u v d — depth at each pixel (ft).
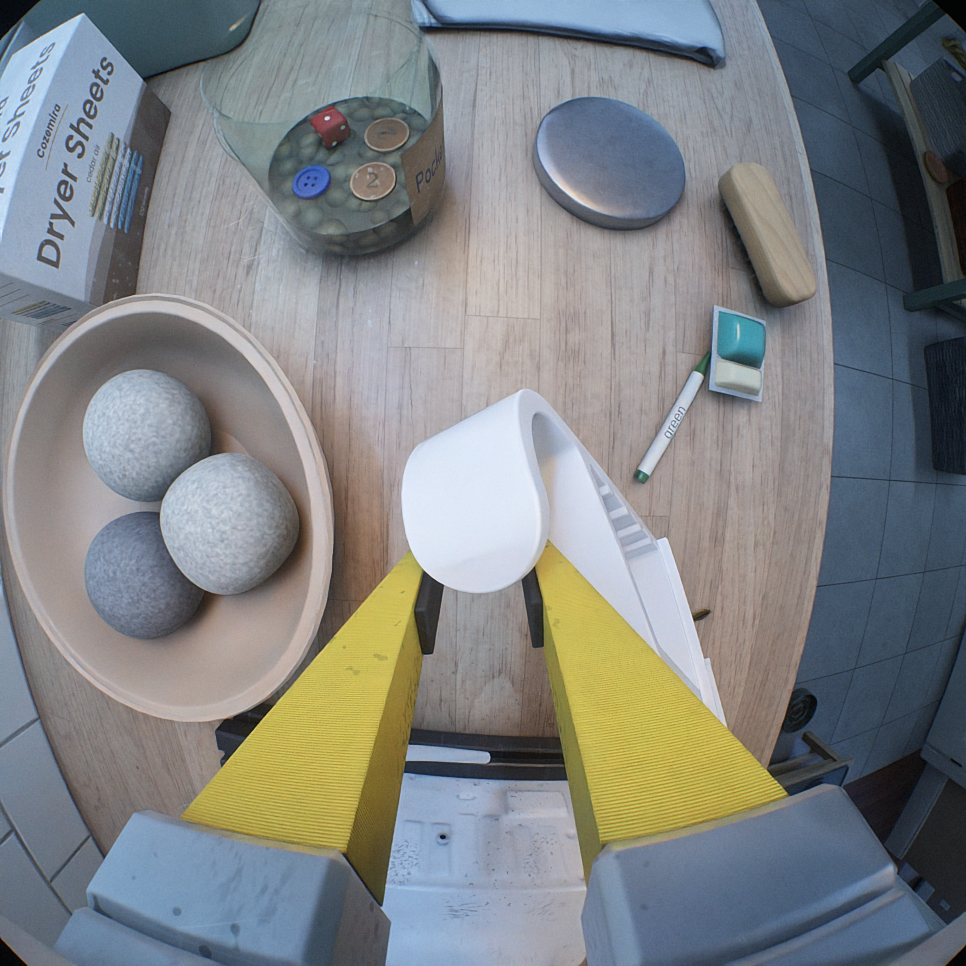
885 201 3.750
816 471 0.818
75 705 0.765
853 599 4.259
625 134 0.671
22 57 0.270
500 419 0.236
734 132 0.724
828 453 0.816
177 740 0.791
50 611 0.528
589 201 0.685
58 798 0.732
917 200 3.774
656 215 0.695
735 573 0.827
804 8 3.315
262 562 0.569
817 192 3.693
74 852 0.707
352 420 0.747
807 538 0.833
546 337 0.753
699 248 0.751
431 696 0.811
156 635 0.581
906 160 3.696
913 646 4.486
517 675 0.817
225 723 0.686
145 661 0.621
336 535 0.766
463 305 0.738
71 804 0.774
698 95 0.709
